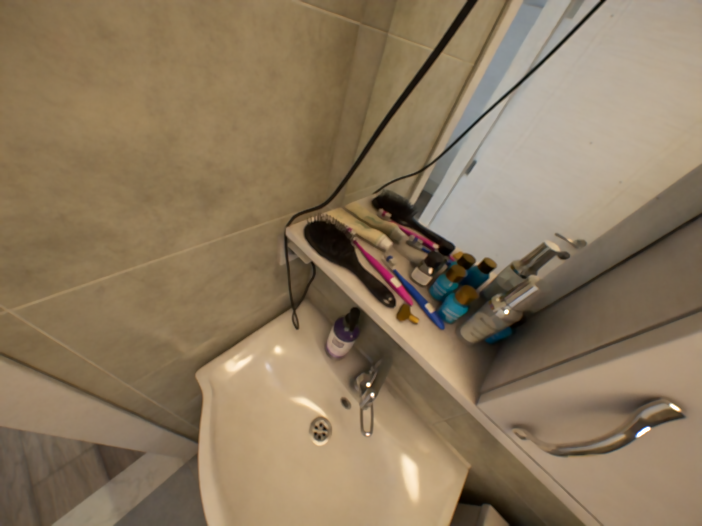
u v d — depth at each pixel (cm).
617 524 21.6
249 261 48.7
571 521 43.9
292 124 35.3
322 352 68.4
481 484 58.3
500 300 28.1
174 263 36.2
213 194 33.5
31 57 16.8
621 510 20.8
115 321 35.4
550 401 21.1
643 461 18.0
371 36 32.5
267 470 56.1
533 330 29.3
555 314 27.7
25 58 16.7
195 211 33.2
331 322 75.8
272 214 44.6
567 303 27.3
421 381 57.5
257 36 25.4
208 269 42.0
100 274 29.5
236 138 30.7
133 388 48.6
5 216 20.8
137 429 57.0
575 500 23.8
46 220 22.8
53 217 23.0
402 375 62.0
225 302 51.9
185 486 100.3
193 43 22.2
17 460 94.0
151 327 41.2
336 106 39.0
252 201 39.2
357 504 55.3
